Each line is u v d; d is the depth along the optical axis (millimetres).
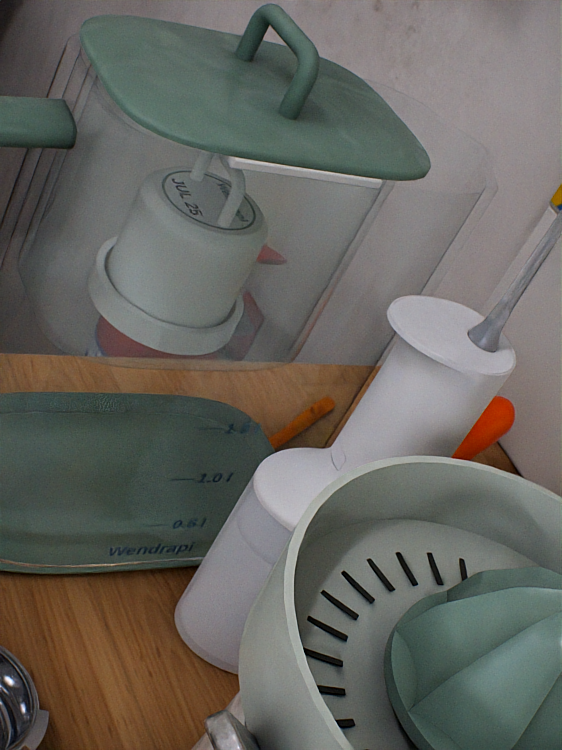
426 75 850
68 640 500
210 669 522
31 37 1550
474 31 806
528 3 759
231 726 281
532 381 743
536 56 754
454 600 358
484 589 344
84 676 488
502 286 768
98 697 483
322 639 345
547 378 731
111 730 472
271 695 304
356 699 334
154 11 1232
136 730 478
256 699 313
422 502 399
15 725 439
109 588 534
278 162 394
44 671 481
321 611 354
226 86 414
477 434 673
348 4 934
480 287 800
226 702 510
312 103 435
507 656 312
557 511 403
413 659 337
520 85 767
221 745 279
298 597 353
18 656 481
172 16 1196
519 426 751
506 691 311
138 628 522
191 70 412
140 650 513
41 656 486
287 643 300
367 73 911
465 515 407
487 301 780
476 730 315
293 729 293
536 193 755
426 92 850
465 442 671
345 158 411
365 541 386
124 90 381
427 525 405
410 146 443
